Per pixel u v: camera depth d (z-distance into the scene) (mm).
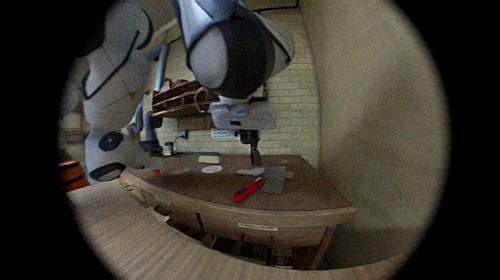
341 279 51
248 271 83
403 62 122
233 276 76
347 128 462
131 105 131
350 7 206
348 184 431
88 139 125
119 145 166
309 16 579
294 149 873
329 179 639
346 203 217
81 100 1524
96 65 54
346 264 259
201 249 110
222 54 61
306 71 784
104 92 77
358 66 310
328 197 262
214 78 78
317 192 300
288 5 706
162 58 871
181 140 1097
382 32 144
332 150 624
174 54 1032
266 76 92
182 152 1042
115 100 97
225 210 253
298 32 743
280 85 842
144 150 271
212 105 278
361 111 349
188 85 723
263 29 58
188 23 54
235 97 110
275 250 457
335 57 456
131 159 213
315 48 668
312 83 787
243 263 95
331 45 456
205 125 1007
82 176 350
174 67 1043
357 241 264
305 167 542
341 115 509
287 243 251
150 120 832
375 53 206
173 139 1124
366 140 330
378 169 259
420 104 106
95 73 57
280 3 717
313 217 209
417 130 122
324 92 681
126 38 73
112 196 162
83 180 352
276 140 895
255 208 256
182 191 320
